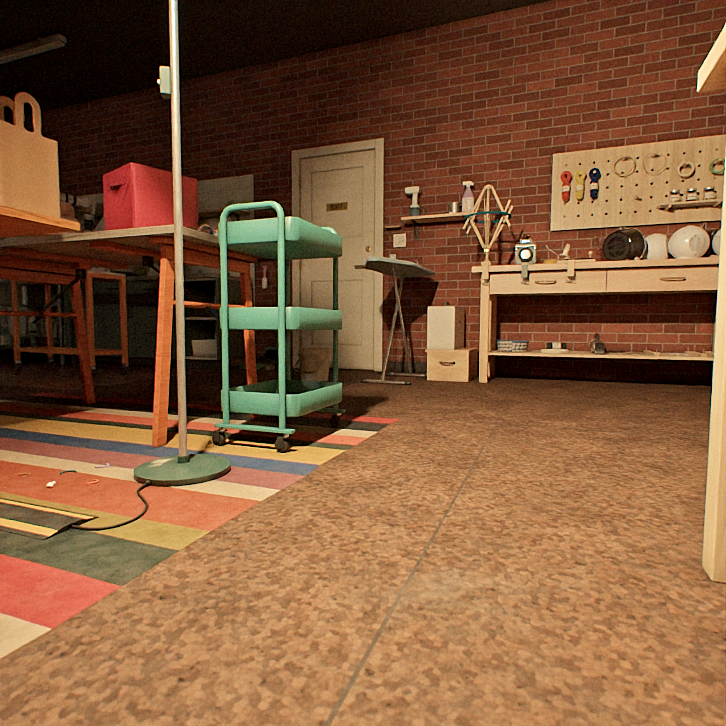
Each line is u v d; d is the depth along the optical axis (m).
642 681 0.570
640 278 3.262
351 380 3.784
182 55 4.680
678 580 0.799
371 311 4.587
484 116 4.109
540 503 1.147
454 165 4.224
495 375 4.216
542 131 3.957
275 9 3.995
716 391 0.801
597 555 0.886
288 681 0.567
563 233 3.950
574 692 0.552
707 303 3.630
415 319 4.437
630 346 3.831
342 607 0.717
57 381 3.598
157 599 0.736
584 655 0.615
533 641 0.642
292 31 4.291
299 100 4.708
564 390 3.242
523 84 3.985
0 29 4.284
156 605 0.720
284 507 1.113
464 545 0.924
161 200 1.925
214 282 4.985
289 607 0.716
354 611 0.707
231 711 0.522
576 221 3.877
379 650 0.622
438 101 4.237
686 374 3.708
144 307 4.790
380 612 0.705
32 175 1.546
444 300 4.331
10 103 1.560
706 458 1.554
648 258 3.502
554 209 3.929
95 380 3.678
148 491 1.215
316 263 4.758
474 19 4.087
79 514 1.055
